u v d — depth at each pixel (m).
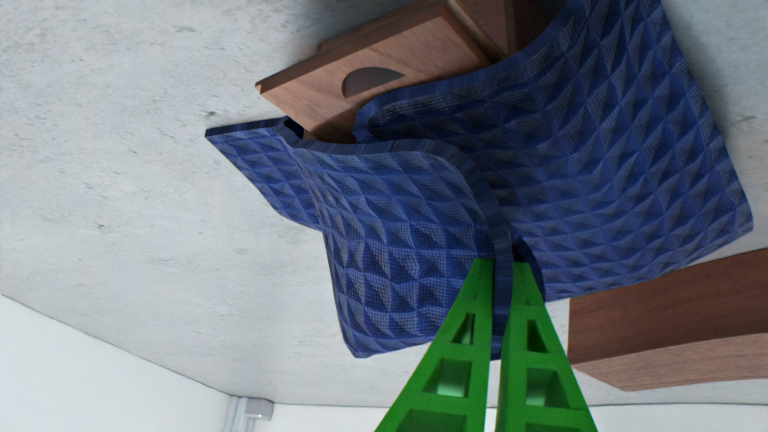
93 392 0.534
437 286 0.137
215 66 0.183
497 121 0.116
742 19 0.107
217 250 0.305
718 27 0.111
